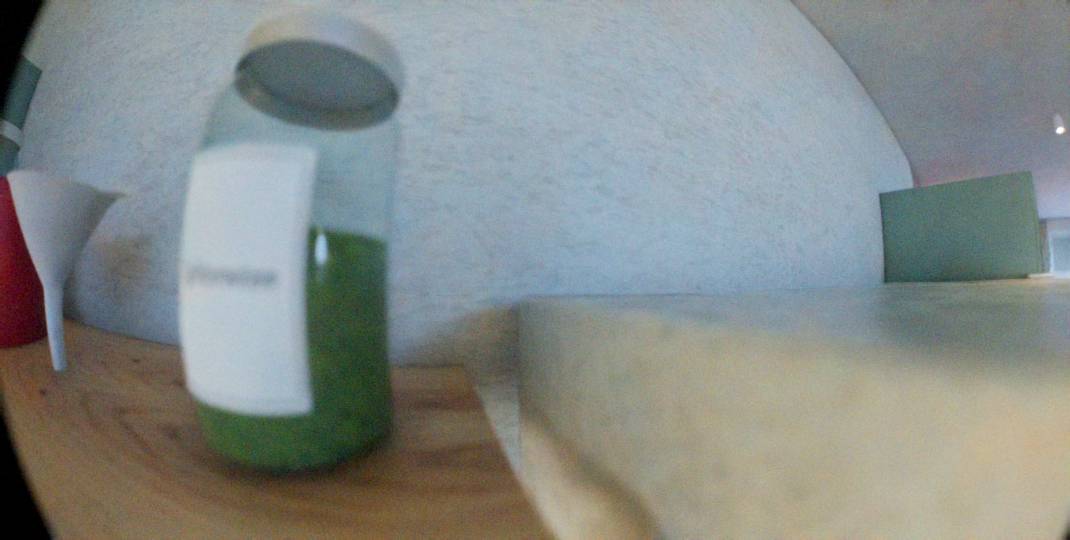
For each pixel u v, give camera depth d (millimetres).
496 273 266
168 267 145
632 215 321
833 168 564
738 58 431
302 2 192
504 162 272
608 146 314
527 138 281
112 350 76
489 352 261
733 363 64
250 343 67
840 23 618
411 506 75
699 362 74
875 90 867
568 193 295
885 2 438
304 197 80
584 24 313
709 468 65
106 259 101
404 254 238
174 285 148
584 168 302
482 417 151
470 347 255
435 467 100
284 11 184
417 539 61
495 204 268
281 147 73
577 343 137
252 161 68
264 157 70
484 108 266
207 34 146
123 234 115
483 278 262
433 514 73
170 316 144
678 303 153
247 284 67
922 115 860
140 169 124
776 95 472
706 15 409
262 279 70
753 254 401
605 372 115
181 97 142
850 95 736
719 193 377
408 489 84
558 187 291
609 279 307
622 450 100
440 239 249
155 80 120
